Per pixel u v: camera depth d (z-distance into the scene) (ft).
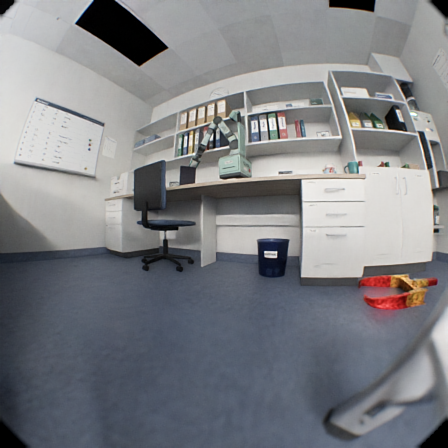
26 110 2.519
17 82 1.648
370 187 3.258
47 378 0.502
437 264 2.483
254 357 1.415
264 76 5.938
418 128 2.628
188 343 1.658
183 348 1.554
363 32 2.297
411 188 2.669
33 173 3.414
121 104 6.643
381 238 3.099
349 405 0.387
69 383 0.603
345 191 2.969
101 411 0.498
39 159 3.535
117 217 5.990
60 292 2.186
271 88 4.963
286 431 0.495
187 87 7.264
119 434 0.363
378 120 3.295
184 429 0.552
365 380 0.705
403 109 2.712
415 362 0.226
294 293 3.103
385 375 0.336
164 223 4.586
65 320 1.470
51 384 0.473
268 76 5.862
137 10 2.388
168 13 2.847
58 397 0.399
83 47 3.057
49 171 4.022
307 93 4.883
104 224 6.508
